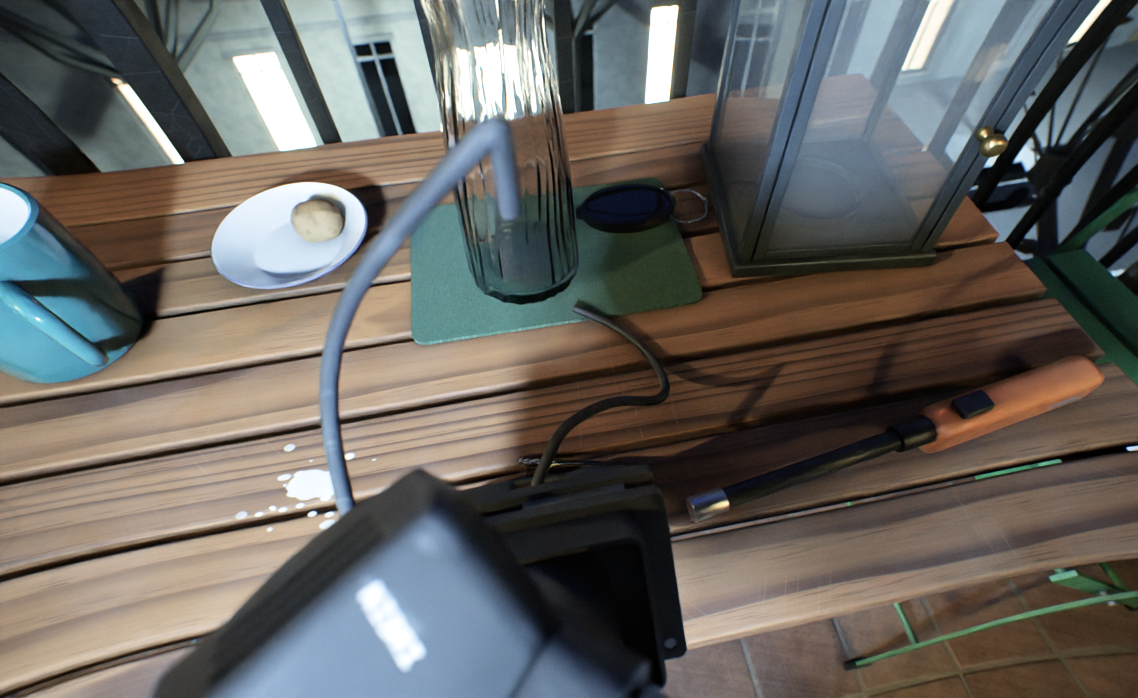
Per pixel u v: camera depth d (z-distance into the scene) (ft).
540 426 1.190
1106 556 1.033
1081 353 1.269
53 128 1.588
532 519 0.698
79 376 1.264
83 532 1.087
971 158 1.183
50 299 1.143
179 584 1.028
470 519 0.327
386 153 1.718
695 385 1.240
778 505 1.089
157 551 1.062
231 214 1.458
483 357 1.293
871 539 1.050
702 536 1.058
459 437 1.180
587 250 1.464
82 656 0.974
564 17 1.676
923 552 1.035
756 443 1.160
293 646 0.276
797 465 1.045
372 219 1.557
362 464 1.151
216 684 0.273
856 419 1.188
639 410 1.207
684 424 1.187
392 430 1.193
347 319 0.542
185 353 1.315
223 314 1.378
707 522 1.076
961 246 1.485
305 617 0.284
